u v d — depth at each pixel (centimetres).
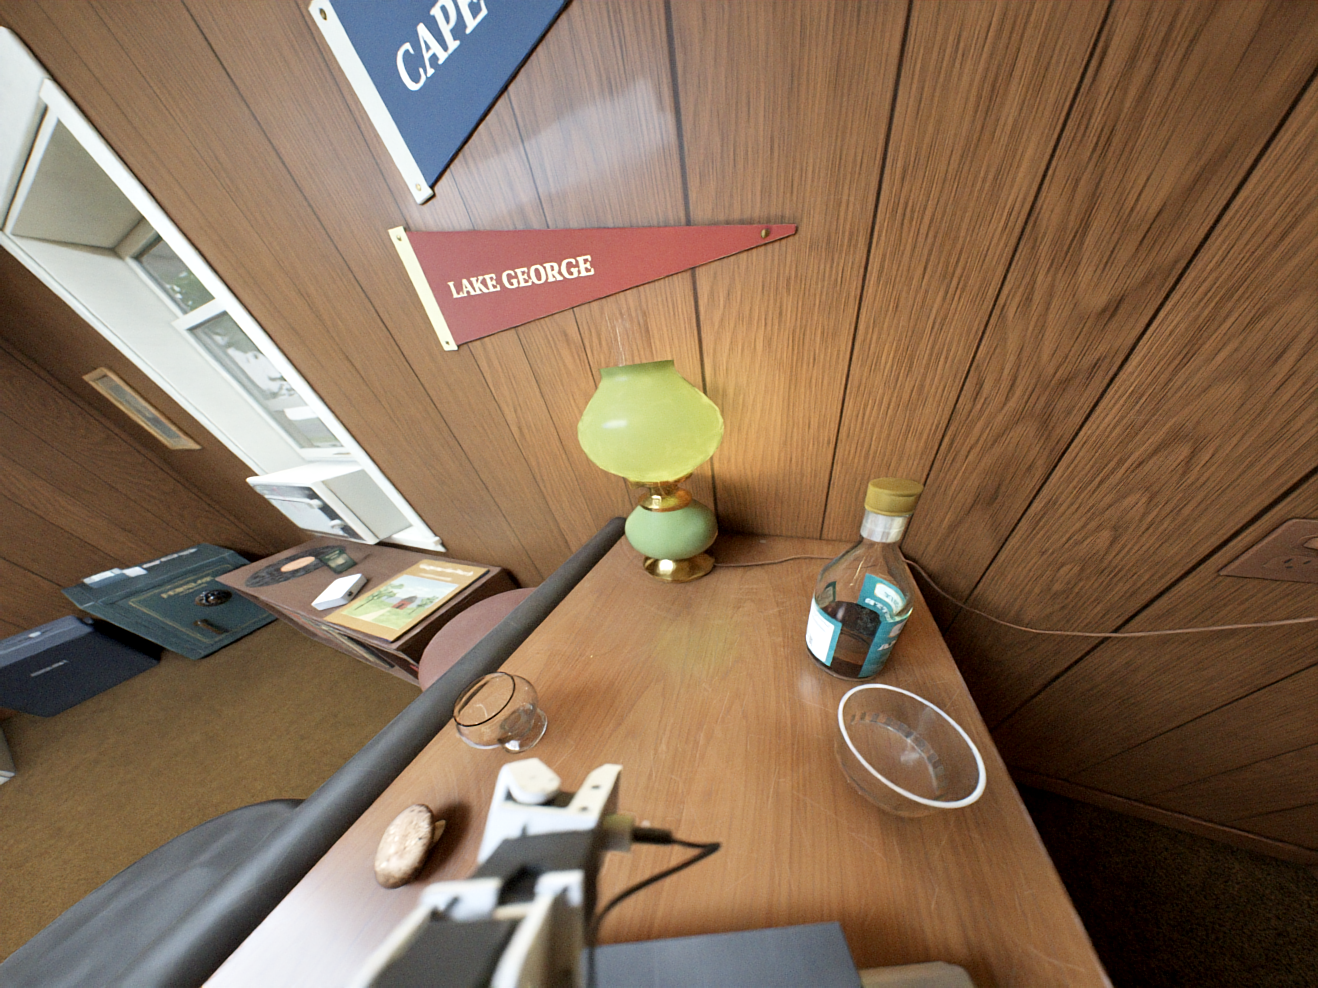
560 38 30.3
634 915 20.3
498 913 8.1
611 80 30.9
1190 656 47.0
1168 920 61.4
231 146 48.2
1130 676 52.5
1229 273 26.0
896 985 15.4
